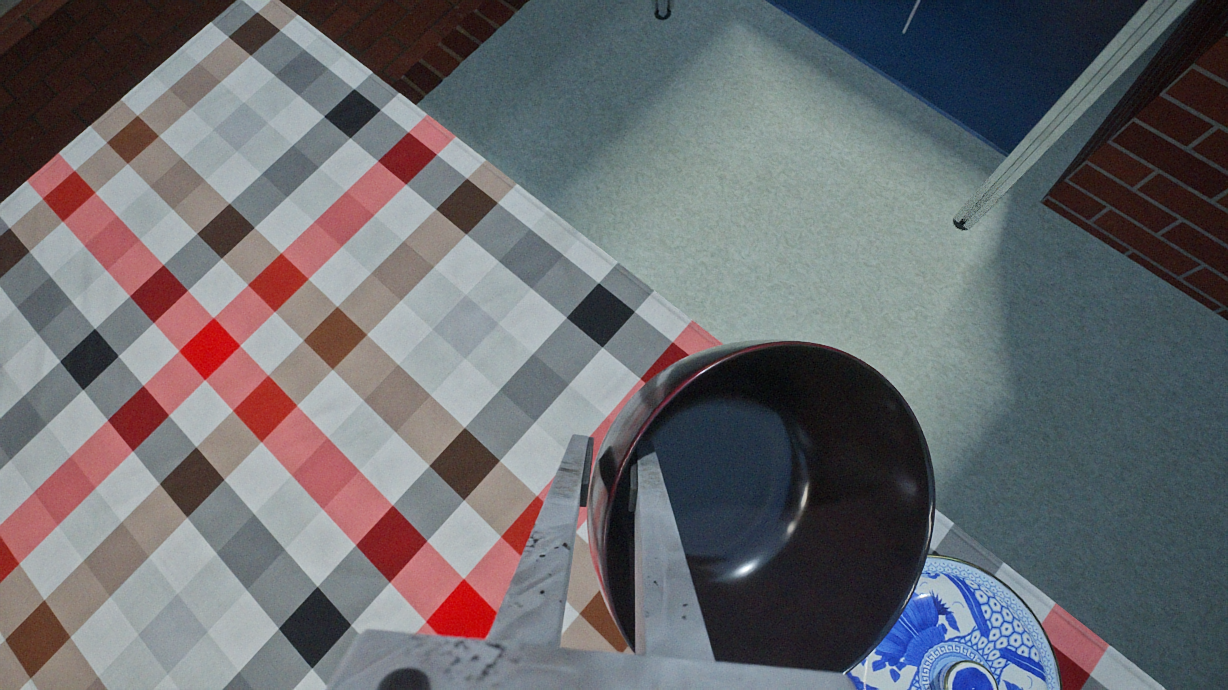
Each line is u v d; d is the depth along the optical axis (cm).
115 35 214.9
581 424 54.8
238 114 68.2
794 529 25.6
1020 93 137.2
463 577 51.9
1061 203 150.0
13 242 65.9
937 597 38.4
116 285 63.2
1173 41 151.1
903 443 21.8
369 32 204.8
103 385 60.0
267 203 64.5
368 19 206.4
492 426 55.4
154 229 64.8
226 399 58.4
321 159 65.5
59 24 218.8
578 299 58.3
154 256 63.8
